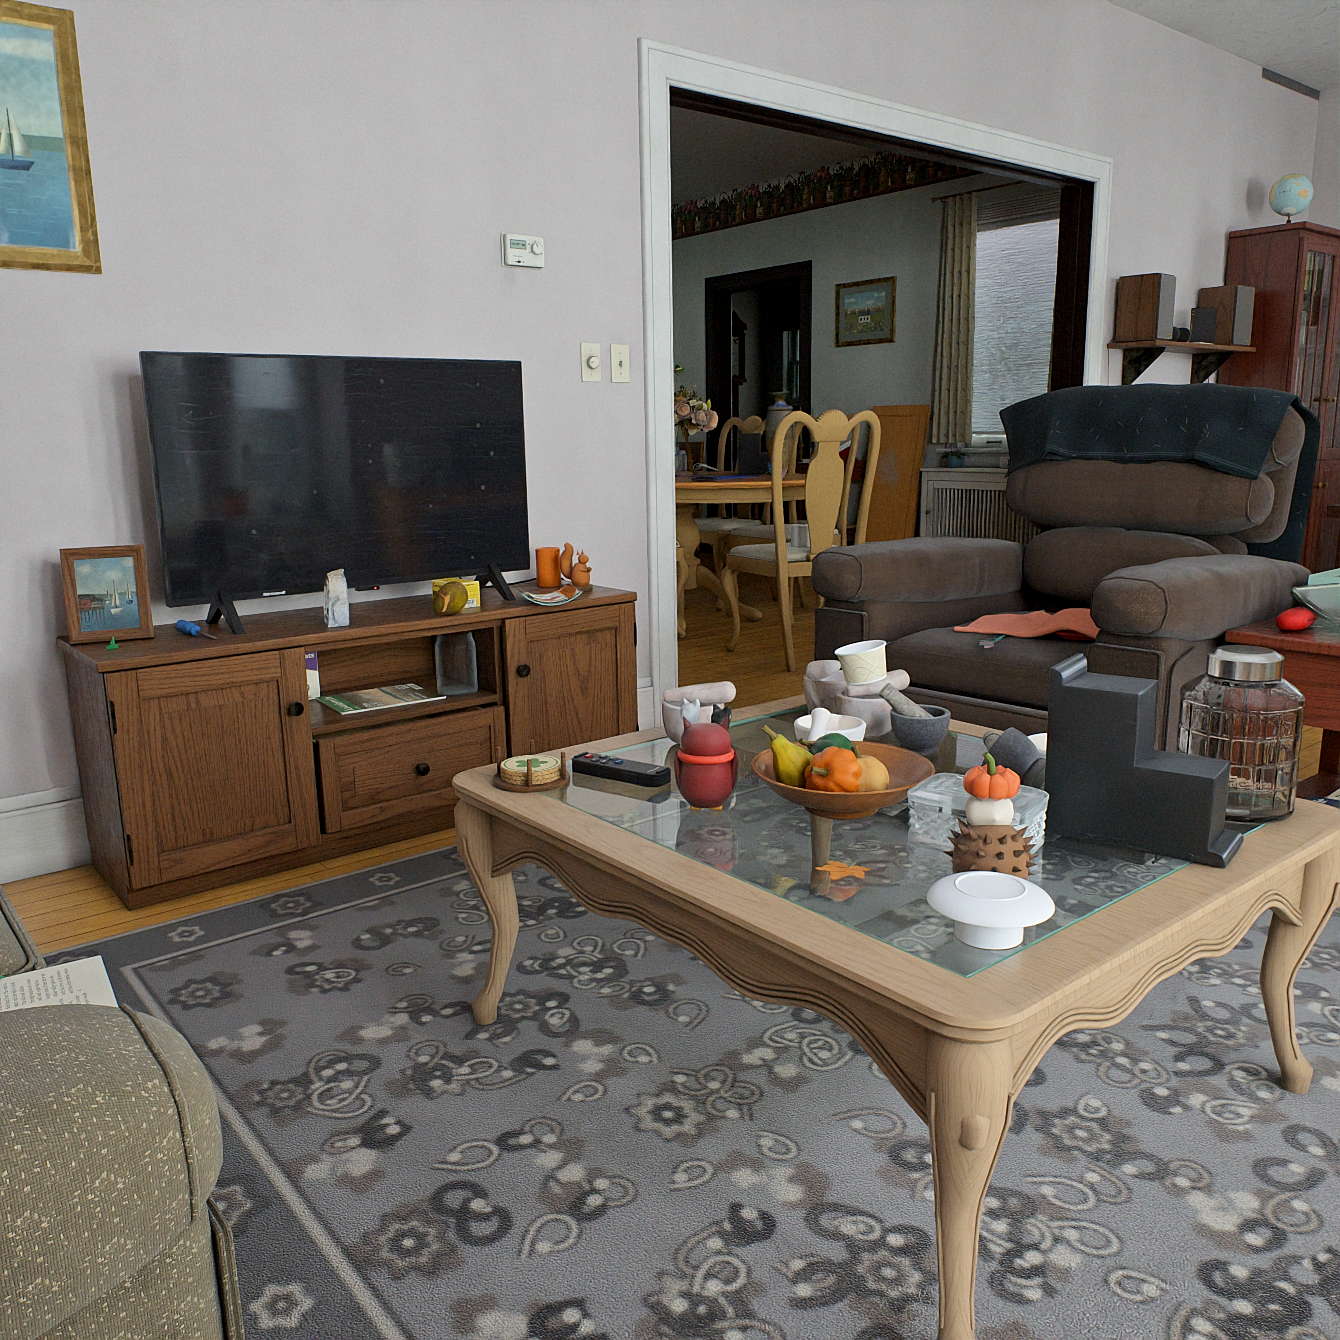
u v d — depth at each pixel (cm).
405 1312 129.0
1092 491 300.9
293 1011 197.3
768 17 360.8
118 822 237.6
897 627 289.0
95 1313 66.3
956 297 689.2
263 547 265.4
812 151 726.4
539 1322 127.3
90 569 247.7
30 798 259.4
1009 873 129.5
